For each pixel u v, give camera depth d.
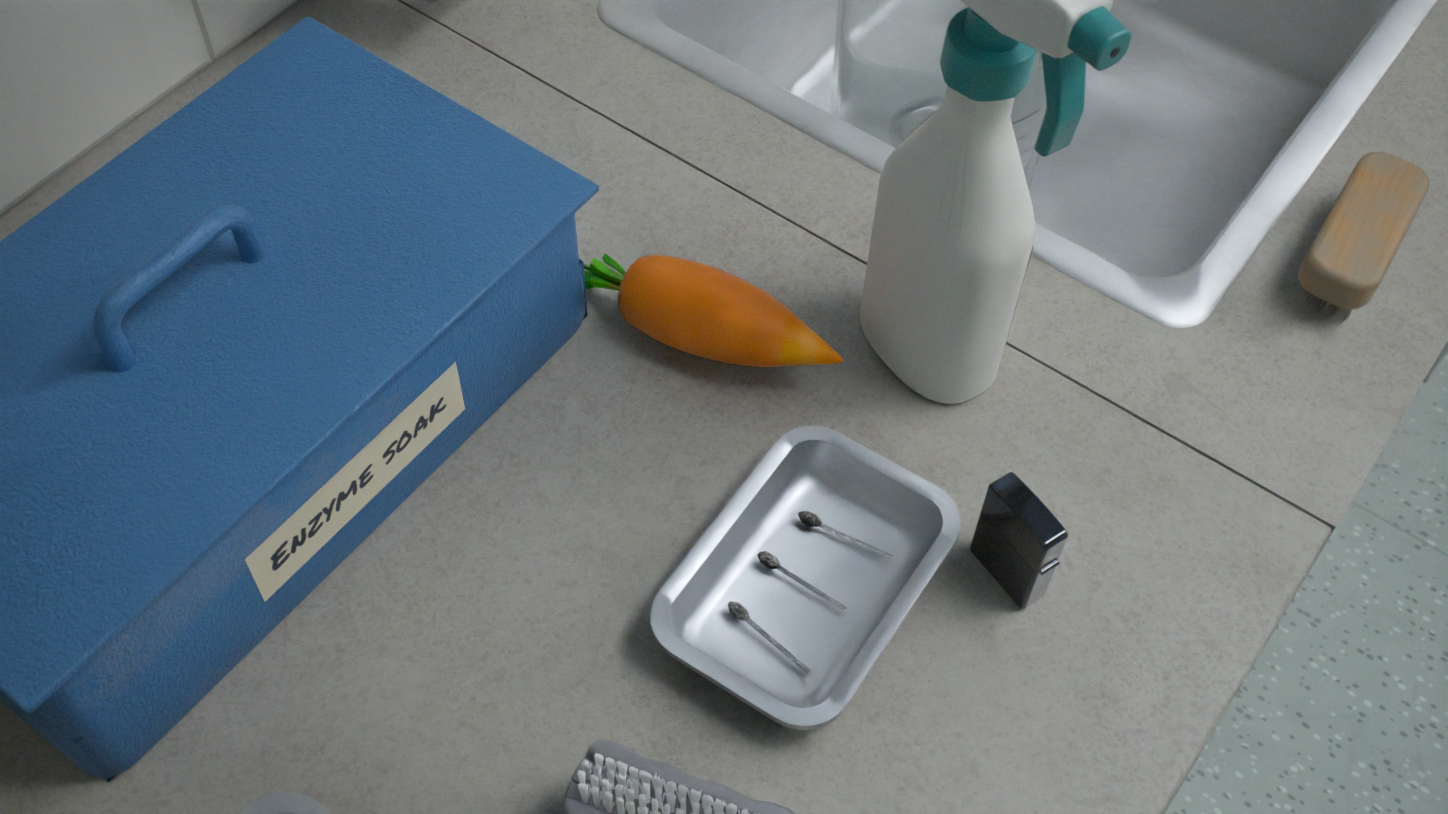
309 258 0.647
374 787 0.613
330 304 0.633
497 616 0.658
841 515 0.688
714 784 0.581
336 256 0.648
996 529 0.649
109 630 0.547
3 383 0.607
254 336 0.623
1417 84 0.858
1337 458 0.714
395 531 0.680
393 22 0.868
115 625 0.548
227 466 0.587
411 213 0.662
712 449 0.709
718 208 0.794
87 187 0.667
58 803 0.607
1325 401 0.732
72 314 0.627
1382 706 1.620
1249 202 0.801
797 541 0.680
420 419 0.657
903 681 0.645
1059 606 0.667
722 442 0.711
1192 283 0.769
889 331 0.717
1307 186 0.812
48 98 0.765
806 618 0.659
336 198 0.666
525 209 0.665
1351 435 0.721
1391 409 0.730
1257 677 1.636
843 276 0.770
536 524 0.684
